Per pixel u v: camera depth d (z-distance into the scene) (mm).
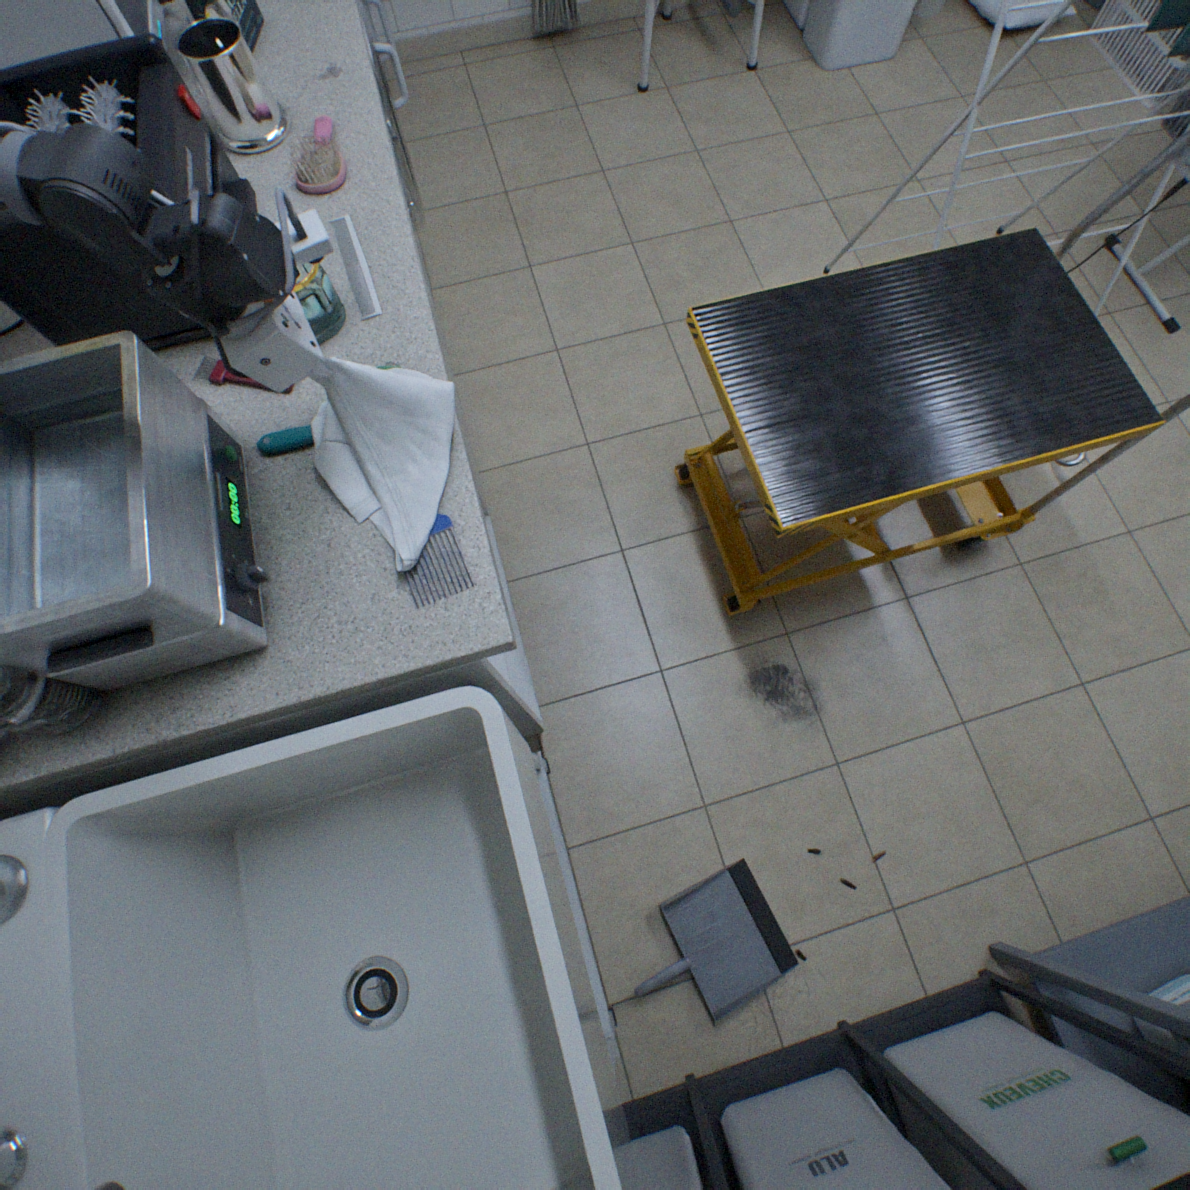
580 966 800
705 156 2140
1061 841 1469
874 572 1675
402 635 698
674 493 1745
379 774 923
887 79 2262
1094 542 1701
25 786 670
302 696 677
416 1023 859
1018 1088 1030
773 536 1706
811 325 1147
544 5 2166
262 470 761
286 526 738
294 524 739
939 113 2208
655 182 2102
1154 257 2008
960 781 1512
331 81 973
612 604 1648
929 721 1556
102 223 423
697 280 1973
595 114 2204
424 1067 843
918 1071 1171
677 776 1517
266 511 744
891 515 1725
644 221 2048
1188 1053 918
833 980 1383
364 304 837
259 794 812
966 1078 1105
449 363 1686
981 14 2339
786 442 1072
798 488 1045
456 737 836
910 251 2011
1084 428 1082
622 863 1458
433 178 2111
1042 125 2191
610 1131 606
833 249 2013
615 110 2210
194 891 815
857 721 1556
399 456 735
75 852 659
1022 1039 1166
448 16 2199
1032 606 1646
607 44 2320
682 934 1409
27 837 651
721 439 1553
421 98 2233
